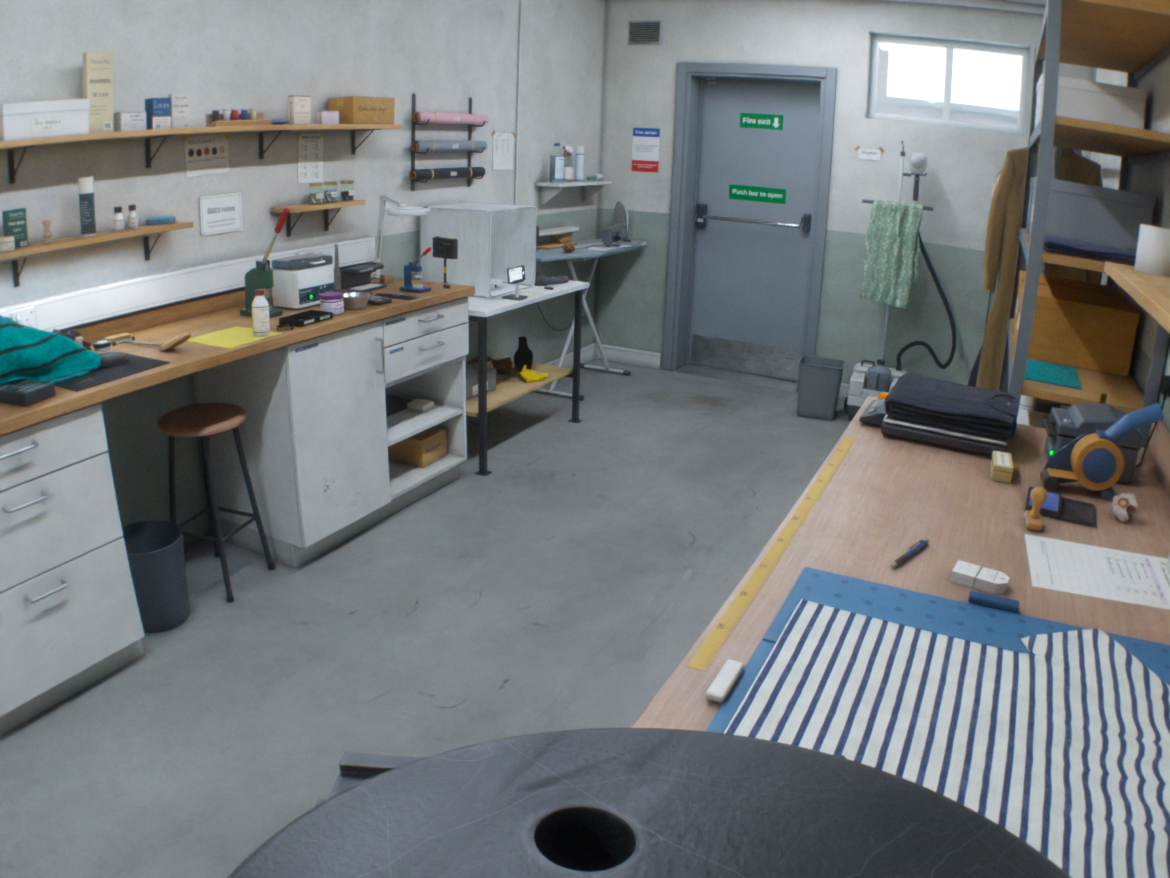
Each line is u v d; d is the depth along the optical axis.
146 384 2.200
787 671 1.006
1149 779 0.772
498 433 4.537
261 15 2.910
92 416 2.068
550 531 3.437
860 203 4.981
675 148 5.403
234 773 1.969
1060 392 2.057
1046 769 0.810
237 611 2.716
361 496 3.212
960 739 0.871
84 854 1.612
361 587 2.934
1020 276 2.828
